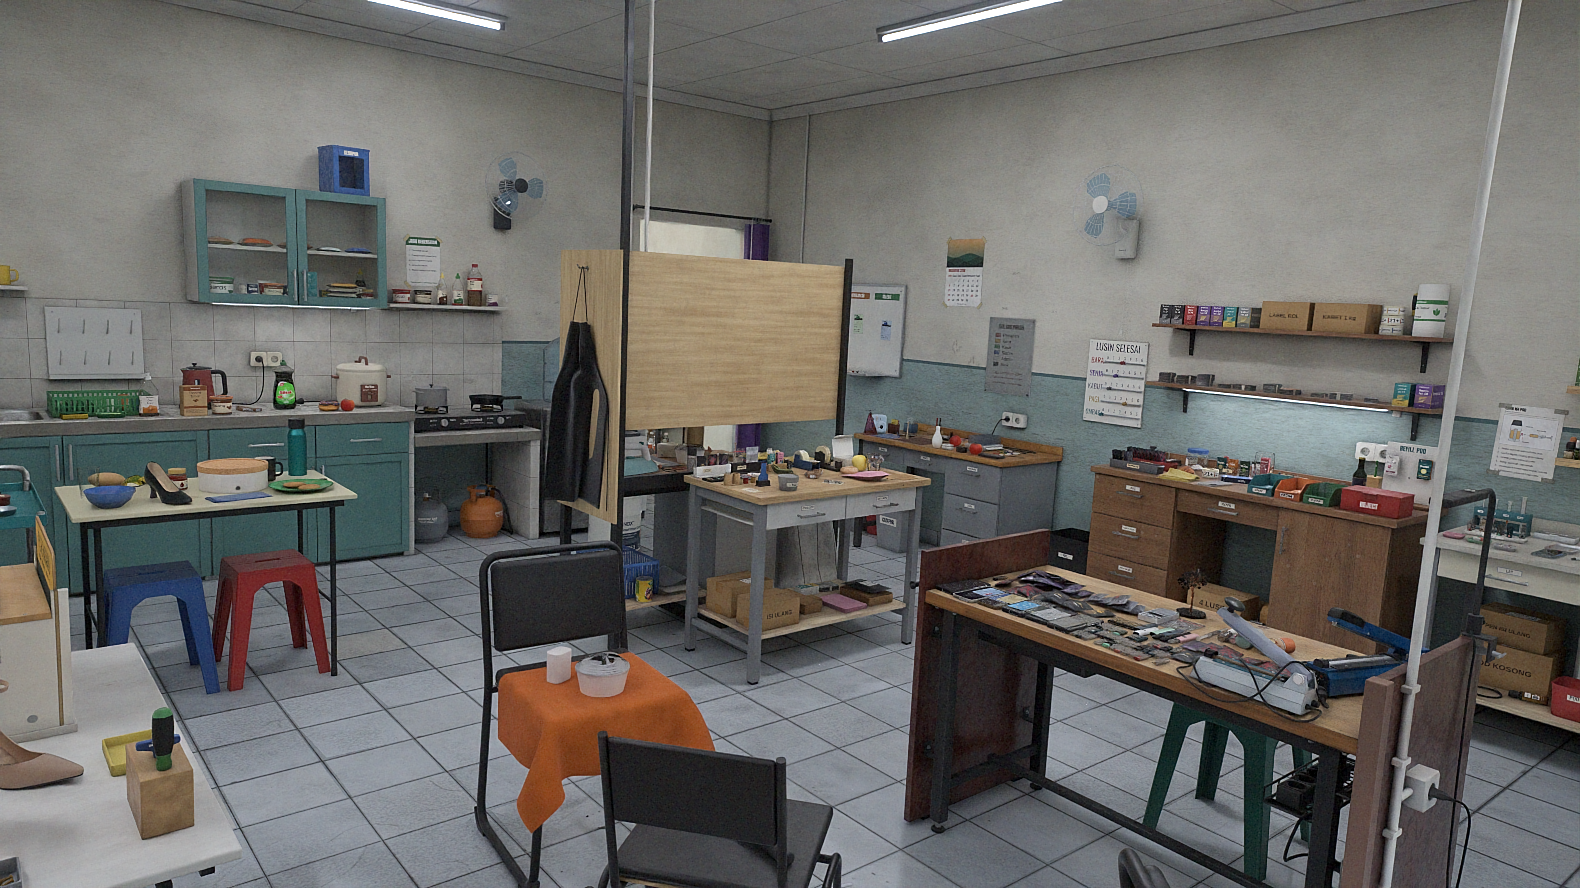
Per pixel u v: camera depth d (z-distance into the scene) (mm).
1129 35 5242
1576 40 4043
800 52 5896
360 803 3131
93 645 4336
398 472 5807
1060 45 5489
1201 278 5236
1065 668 2817
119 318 5361
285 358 5892
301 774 3297
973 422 6445
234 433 5244
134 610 4788
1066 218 5836
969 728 3263
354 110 5947
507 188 6379
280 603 4969
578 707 2708
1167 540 4875
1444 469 2080
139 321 5417
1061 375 5918
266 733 3577
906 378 6876
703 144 7480
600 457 4384
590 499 4473
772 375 4806
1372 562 4187
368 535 5751
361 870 2785
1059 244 5881
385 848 2894
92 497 3542
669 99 7232
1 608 1914
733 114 7610
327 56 5820
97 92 5193
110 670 2250
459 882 2746
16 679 1888
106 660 2305
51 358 5209
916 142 6693
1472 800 3532
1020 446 6152
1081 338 5801
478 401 6301
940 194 6556
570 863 2854
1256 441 5063
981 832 3125
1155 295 5436
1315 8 4690
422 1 5169
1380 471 4642
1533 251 4173
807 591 4799
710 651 4565
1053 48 5558
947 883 2844
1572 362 4096
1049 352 5973
